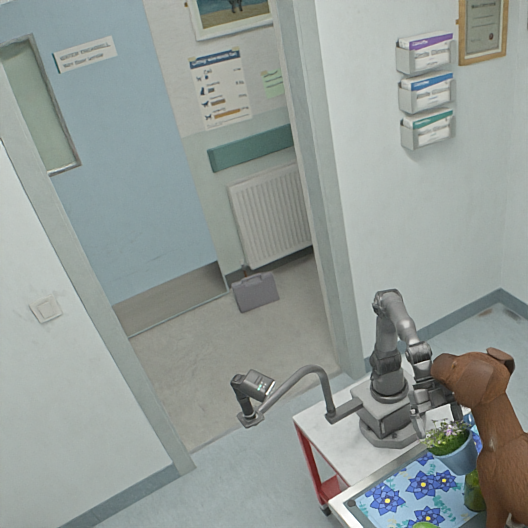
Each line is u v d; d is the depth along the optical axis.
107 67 2.467
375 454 1.951
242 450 2.822
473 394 1.128
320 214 2.415
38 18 2.133
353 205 2.447
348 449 1.968
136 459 2.483
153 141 2.835
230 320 3.529
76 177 2.685
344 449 1.968
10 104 1.407
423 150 2.506
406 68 2.117
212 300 3.679
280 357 3.282
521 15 2.353
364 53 2.039
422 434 1.291
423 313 3.193
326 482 2.413
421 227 2.788
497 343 3.328
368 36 2.005
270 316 3.544
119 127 2.679
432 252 2.946
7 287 1.711
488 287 3.440
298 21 1.806
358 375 3.137
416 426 1.298
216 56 2.817
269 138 3.287
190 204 3.186
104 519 2.545
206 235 3.371
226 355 3.306
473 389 1.126
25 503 2.215
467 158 2.704
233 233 3.541
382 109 2.243
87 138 2.608
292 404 3.028
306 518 2.552
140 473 2.544
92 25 2.305
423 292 3.087
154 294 3.371
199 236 3.344
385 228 2.644
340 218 2.437
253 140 3.231
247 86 3.028
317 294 3.688
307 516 2.559
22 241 1.663
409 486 1.624
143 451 2.484
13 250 1.659
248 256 3.599
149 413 2.381
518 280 3.349
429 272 3.023
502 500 1.242
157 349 3.361
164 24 2.552
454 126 2.422
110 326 2.036
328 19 1.870
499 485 1.218
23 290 1.753
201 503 2.611
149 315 3.431
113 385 2.195
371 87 2.149
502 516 1.301
